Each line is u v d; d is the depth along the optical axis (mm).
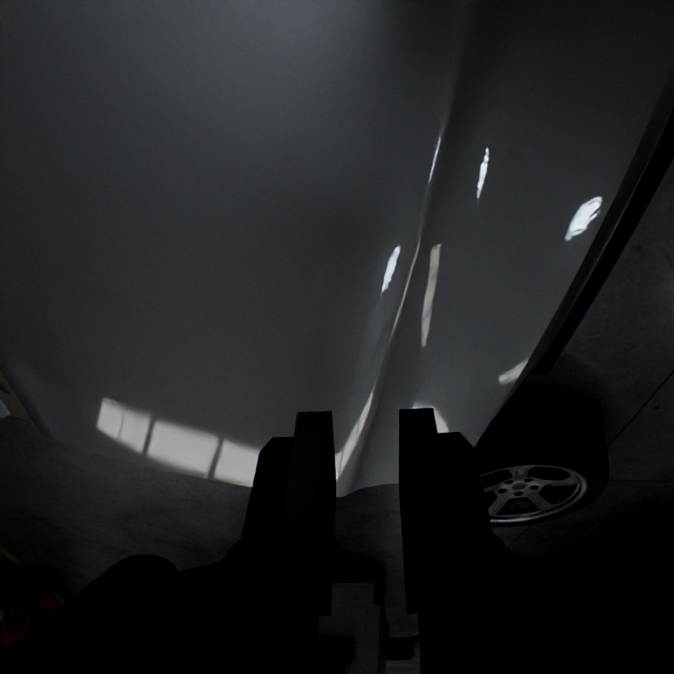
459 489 110
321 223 221
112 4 155
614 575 82
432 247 239
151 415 368
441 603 81
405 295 257
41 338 314
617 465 2339
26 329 309
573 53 174
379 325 271
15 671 70
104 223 233
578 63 177
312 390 317
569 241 251
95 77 177
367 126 185
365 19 155
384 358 294
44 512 3121
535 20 163
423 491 105
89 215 230
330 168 200
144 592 85
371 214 216
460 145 199
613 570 83
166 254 244
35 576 4366
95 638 76
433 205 217
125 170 209
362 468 415
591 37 169
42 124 194
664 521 2833
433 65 167
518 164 211
